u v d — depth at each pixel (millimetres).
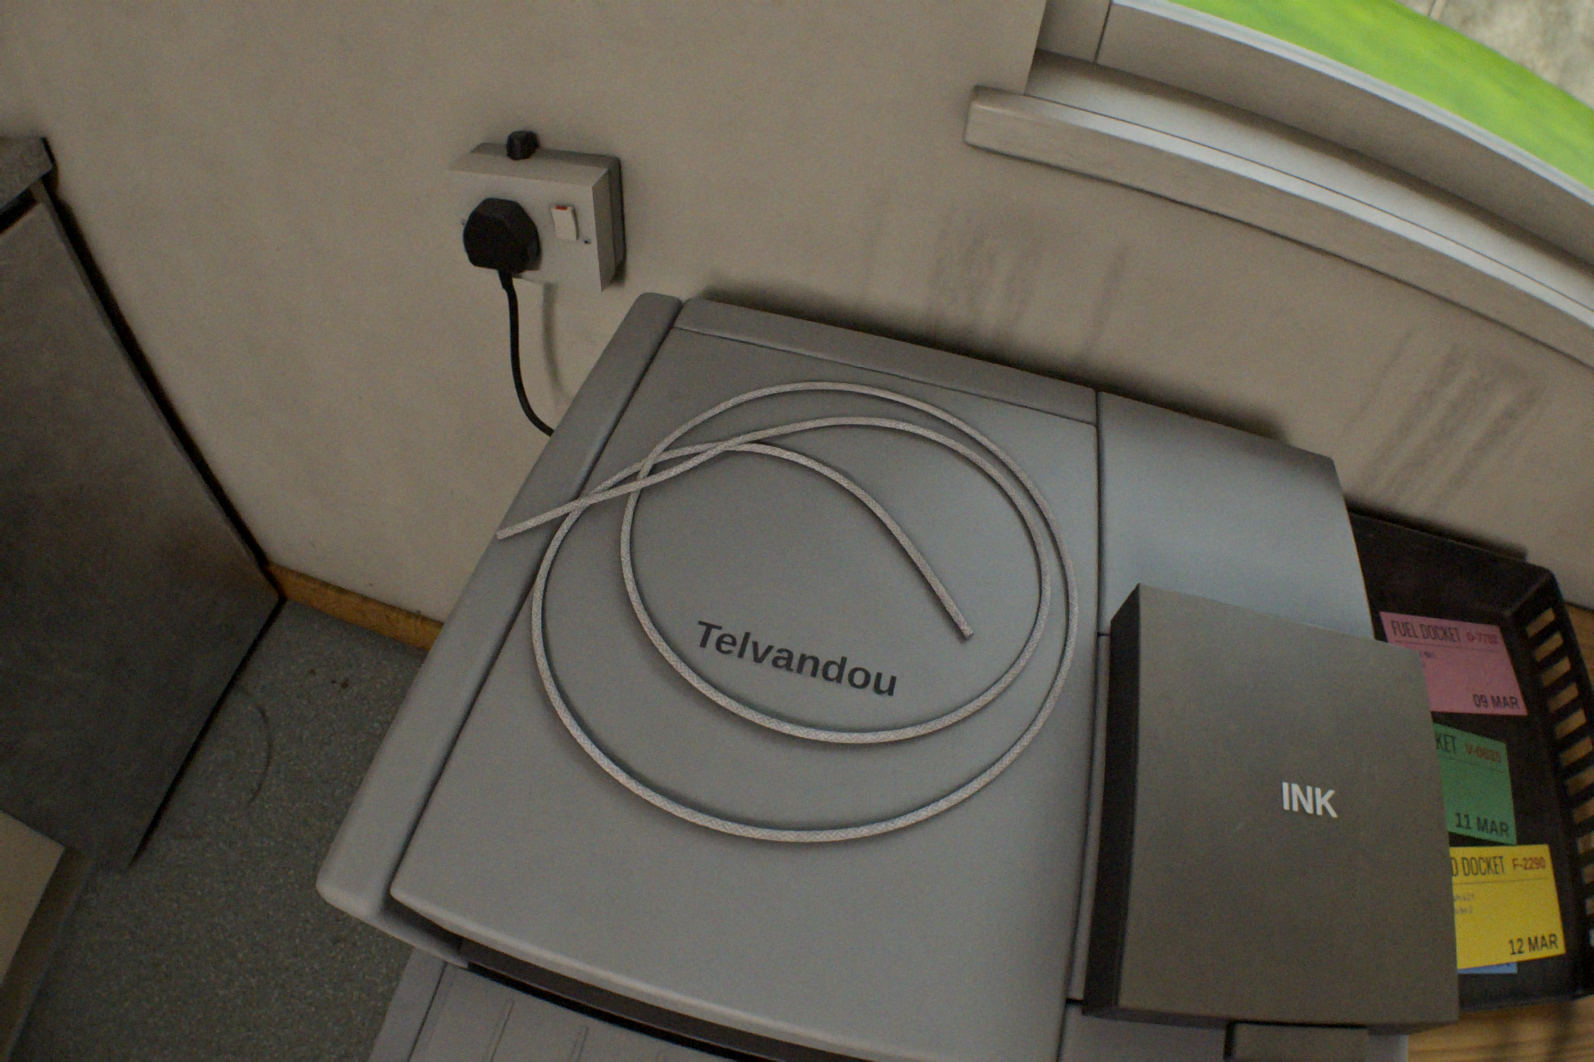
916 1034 230
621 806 276
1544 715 450
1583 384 409
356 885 247
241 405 891
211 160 598
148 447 894
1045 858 270
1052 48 479
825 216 521
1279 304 467
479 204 508
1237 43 433
